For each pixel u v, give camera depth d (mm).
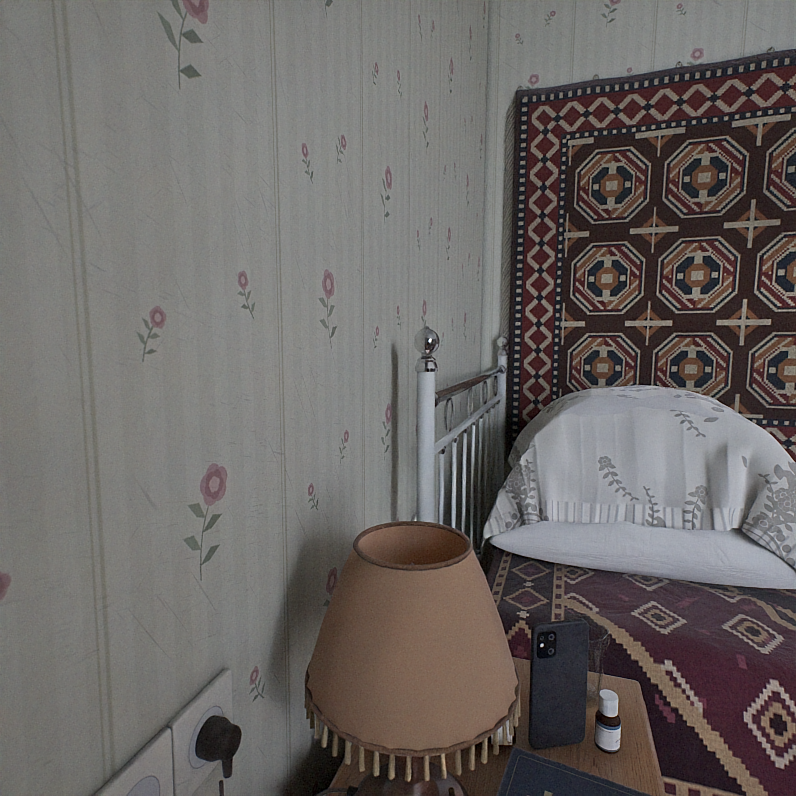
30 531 336
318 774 766
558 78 1903
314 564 726
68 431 358
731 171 1759
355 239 823
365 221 861
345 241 787
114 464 396
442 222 1380
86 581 377
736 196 1762
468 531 1961
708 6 1745
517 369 2038
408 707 452
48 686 352
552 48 1899
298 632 689
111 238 386
